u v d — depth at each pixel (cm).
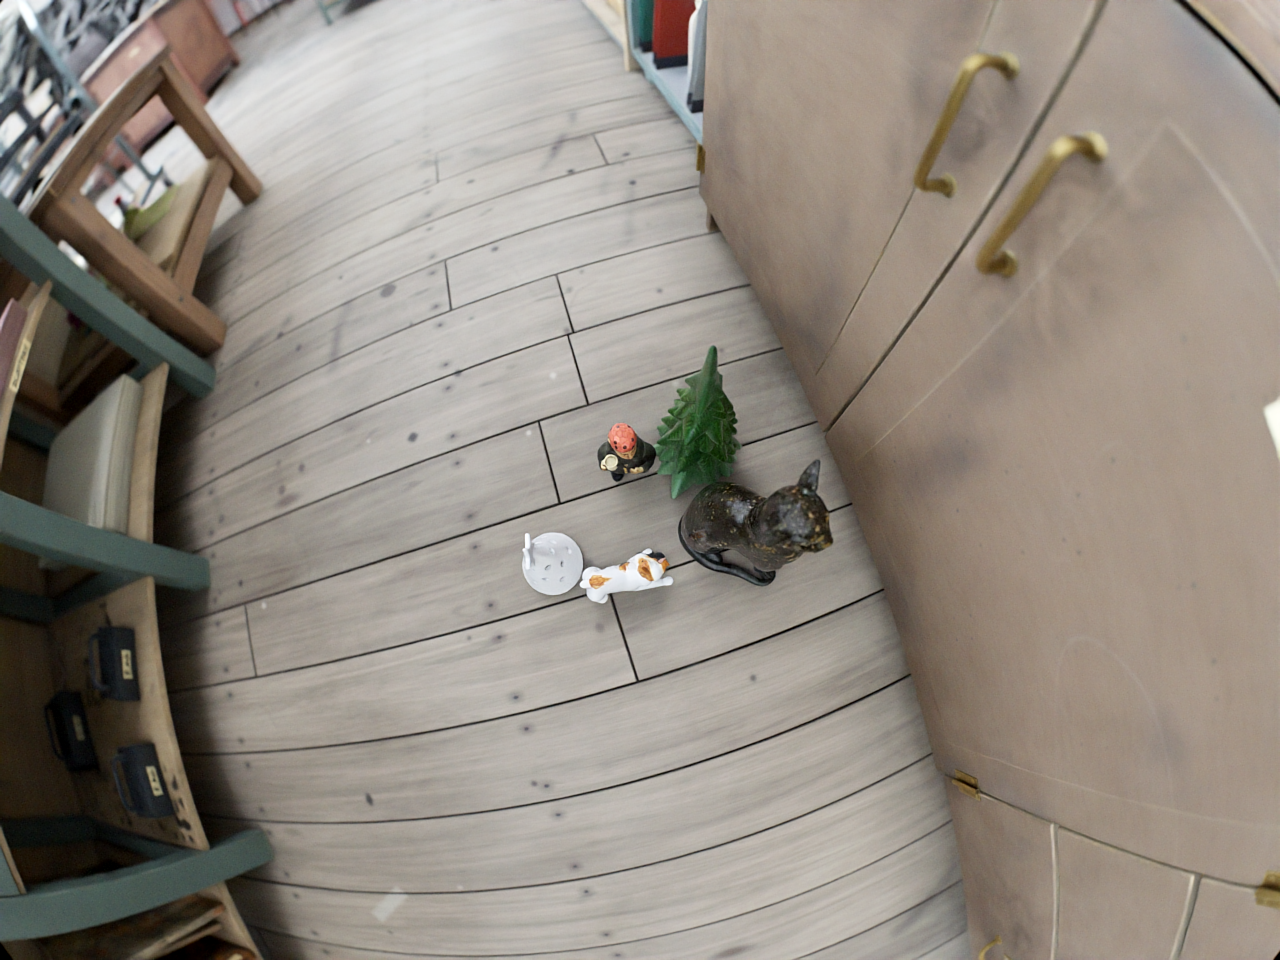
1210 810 8.9
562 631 67.8
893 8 20.7
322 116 117.7
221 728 62.9
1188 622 14.4
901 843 54.8
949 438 36.9
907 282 36.0
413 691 65.6
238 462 78.7
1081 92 12.4
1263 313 7.2
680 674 65.3
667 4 72.1
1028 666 30.8
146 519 58.1
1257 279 7.0
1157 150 9.8
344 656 67.4
